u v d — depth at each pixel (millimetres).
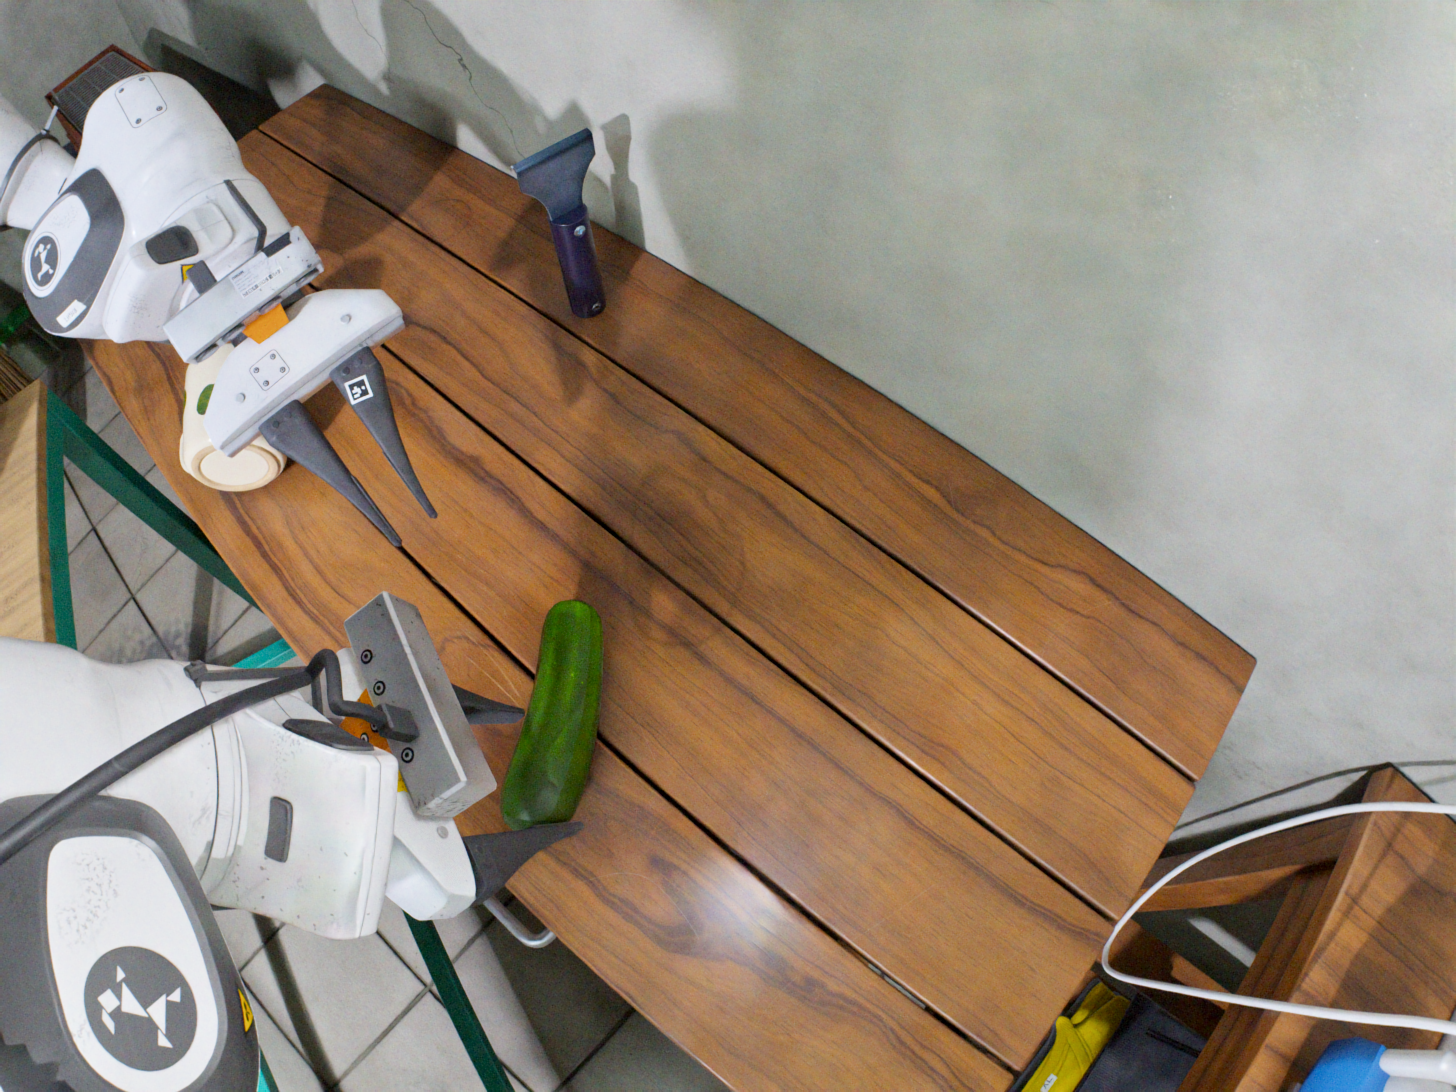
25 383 1412
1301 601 426
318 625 523
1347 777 493
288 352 411
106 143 363
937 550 535
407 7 612
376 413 432
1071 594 517
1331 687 451
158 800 200
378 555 546
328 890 220
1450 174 206
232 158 402
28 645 188
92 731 186
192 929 170
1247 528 424
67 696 184
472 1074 1003
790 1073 394
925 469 564
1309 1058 358
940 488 557
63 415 634
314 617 526
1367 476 333
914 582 525
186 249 358
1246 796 616
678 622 518
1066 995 404
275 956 1074
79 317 389
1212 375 371
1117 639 502
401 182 736
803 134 451
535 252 676
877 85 387
